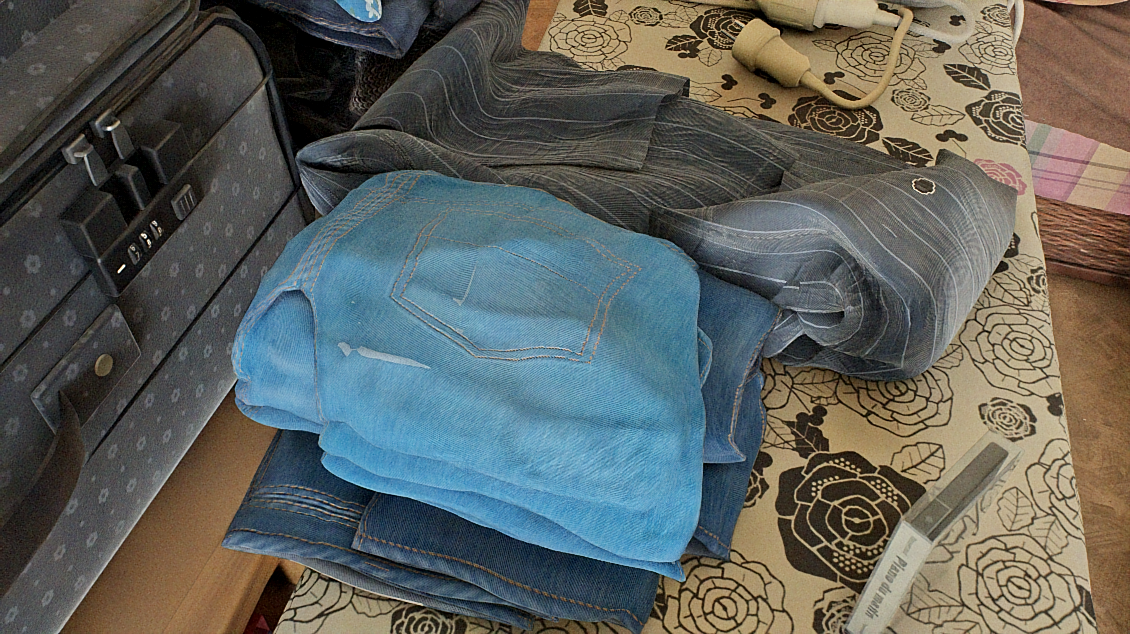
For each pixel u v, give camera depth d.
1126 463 1.479
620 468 0.429
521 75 0.735
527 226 0.505
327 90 0.753
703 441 0.445
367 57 0.772
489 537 0.492
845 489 0.538
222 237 0.607
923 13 0.867
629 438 0.431
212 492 0.625
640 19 0.857
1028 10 1.496
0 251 0.447
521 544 0.487
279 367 0.475
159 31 0.519
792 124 0.759
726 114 0.693
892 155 0.735
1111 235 1.648
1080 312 1.684
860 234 0.531
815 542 0.516
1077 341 1.640
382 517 0.497
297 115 0.768
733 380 0.514
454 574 0.478
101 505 0.550
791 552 0.512
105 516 0.557
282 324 0.478
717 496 0.512
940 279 0.541
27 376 0.470
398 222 0.518
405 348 0.451
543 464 0.429
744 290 0.558
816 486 0.540
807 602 0.494
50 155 0.461
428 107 0.674
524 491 0.436
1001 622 0.488
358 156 0.637
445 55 0.681
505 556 0.484
